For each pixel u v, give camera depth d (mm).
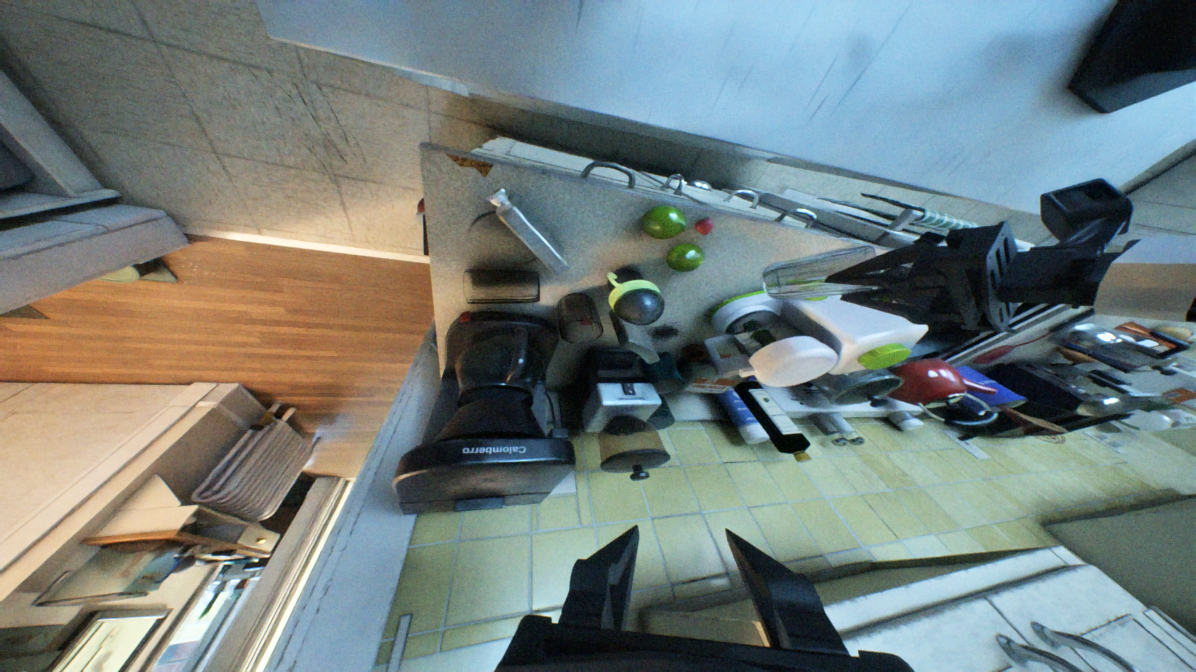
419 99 908
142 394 1656
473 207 376
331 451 2720
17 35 720
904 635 265
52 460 1344
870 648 251
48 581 1119
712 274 520
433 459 297
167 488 1396
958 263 215
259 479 1841
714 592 493
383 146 988
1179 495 1043
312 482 3238
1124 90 331
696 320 614
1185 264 171
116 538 1223
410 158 1024
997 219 1593
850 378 766
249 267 1253
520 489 389
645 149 1100
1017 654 268
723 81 284
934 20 269
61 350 1456
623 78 272
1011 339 881
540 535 504
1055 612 313
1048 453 1073
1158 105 357
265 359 1689
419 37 236
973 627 283
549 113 882
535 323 511
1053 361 1068
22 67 759
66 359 1503
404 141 985
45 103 813
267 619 2329
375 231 1204
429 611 401
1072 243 222
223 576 4235
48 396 1545
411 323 1621
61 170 879
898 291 261
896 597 306
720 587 500
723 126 314
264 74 825
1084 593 339
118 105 834
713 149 1020
